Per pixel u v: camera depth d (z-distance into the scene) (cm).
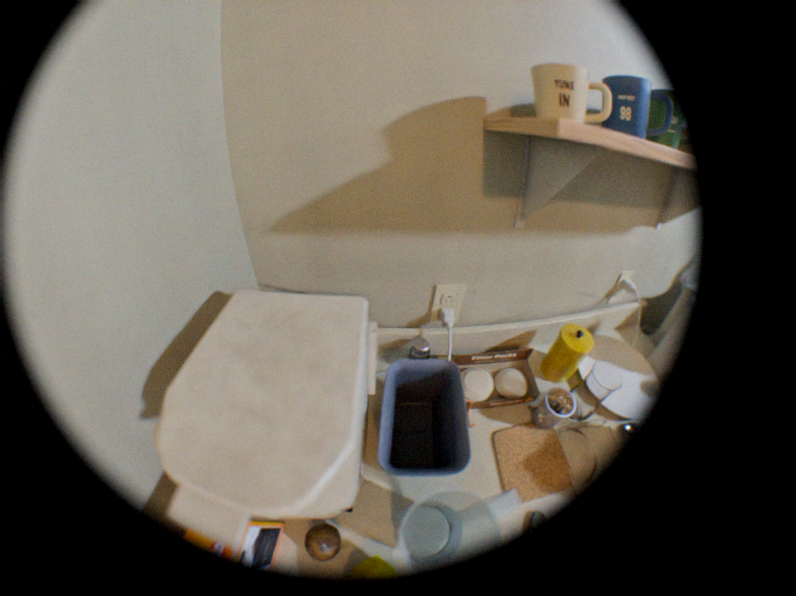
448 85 32.9
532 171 33.8
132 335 20.9
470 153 36.9
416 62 32.2
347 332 24.3
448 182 39.6
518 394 35.7
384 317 53.9
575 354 31.6
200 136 34.7
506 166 36.4
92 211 16.8
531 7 22.8
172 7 20.6
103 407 13.7
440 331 49.7
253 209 47.8
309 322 26.0
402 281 49.1
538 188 32.3
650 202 29.8
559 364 34.9
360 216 44.8
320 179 43.2
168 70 24.4
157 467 17.0
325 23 31.2
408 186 41.2
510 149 35.0
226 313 27.1
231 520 6.9
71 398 10.5
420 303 50.8
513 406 34.6
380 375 49.4
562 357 34.4
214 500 7.9
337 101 37.1
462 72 31.5
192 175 34.0
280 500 8.7
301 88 36.8
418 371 37.6
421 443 32.1
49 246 11.7
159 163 26.7
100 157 17.2
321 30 31.9
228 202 44.8
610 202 33.2
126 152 20.8
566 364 33.4
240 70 36.4
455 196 40.4
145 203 24.8
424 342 46.4
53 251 12.1
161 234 27.9
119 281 20.3
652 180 27.8
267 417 14.9
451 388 33.0
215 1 28.6
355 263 49.1
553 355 37.2
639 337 35.0
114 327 18.5
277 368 19.9
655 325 42.2
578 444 21.2
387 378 35.4
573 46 23.6
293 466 11.1
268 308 28.3
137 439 16.3
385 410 29.7
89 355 14.3
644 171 27.9
